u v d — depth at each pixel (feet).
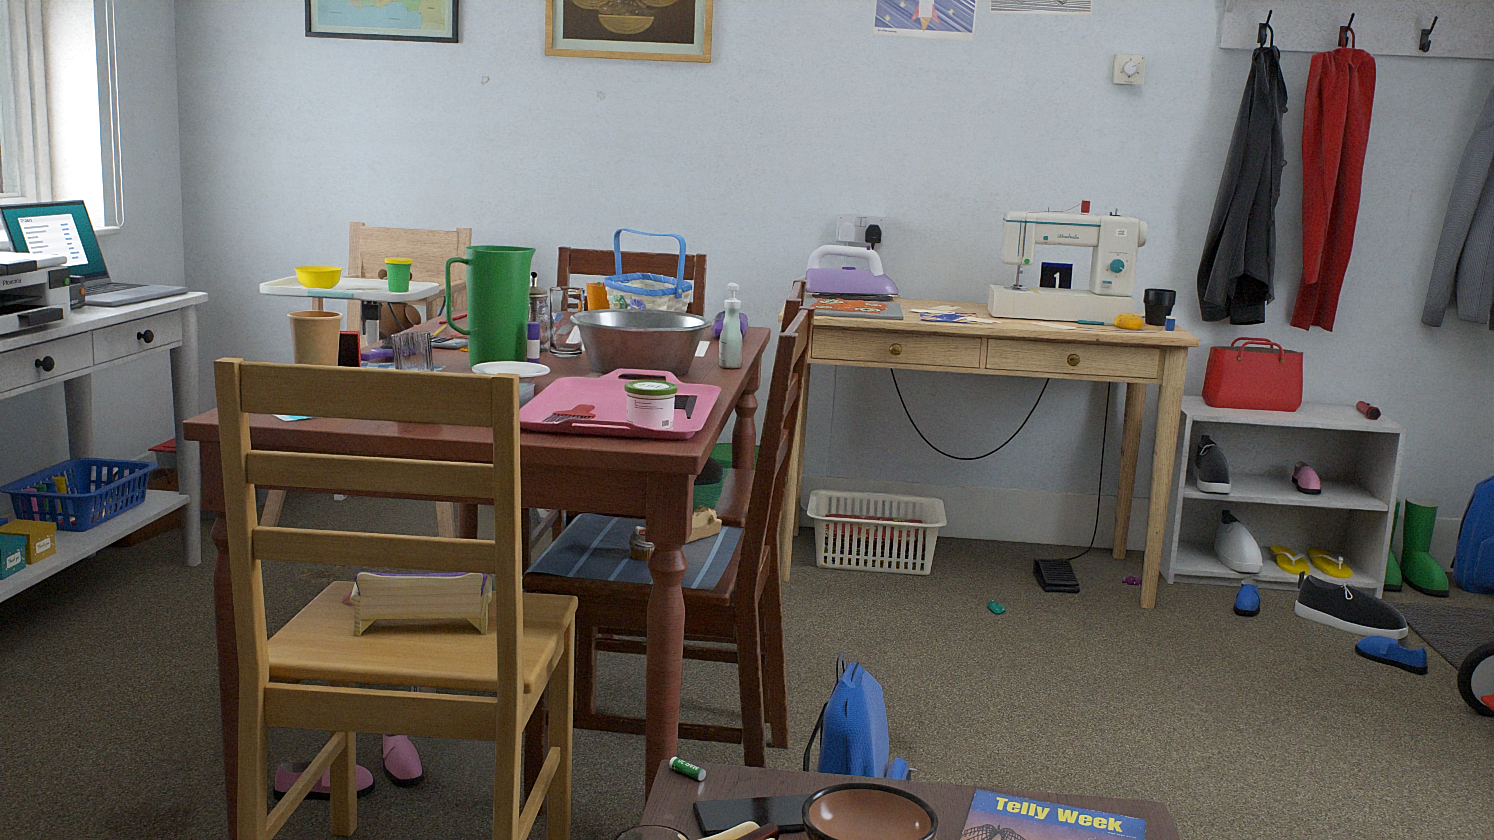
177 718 9.145
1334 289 13.164
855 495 13.678
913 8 13.188
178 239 14.229
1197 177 13.263
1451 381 13.428
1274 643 11.518
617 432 6.936
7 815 7.810
